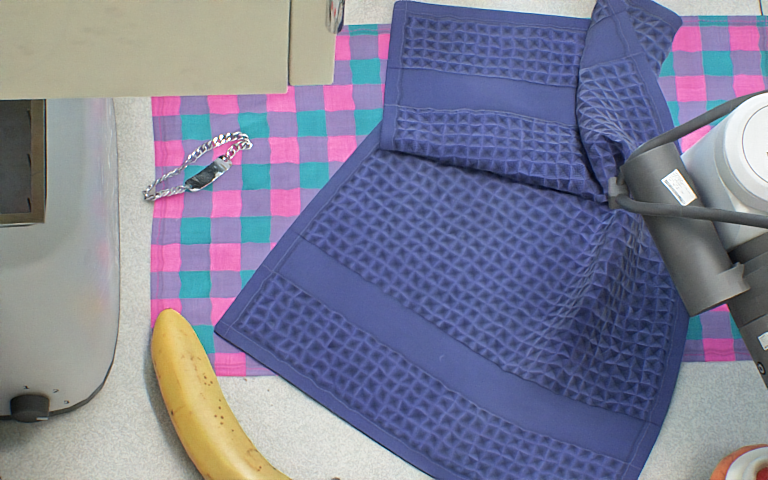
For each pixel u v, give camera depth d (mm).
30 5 885
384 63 1535
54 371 1343
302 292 1451
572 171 1486
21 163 1353
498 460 1406
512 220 1482
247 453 1368
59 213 1261
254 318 1440
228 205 1479
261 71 940
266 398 1420
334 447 1408
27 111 1298
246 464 1363
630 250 1455
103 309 1343
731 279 1259
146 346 1432
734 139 1239
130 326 1438
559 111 1520
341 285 1455
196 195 1482
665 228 1267
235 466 1361
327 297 1450
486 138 1495
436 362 1433
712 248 1264
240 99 1516
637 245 1469
